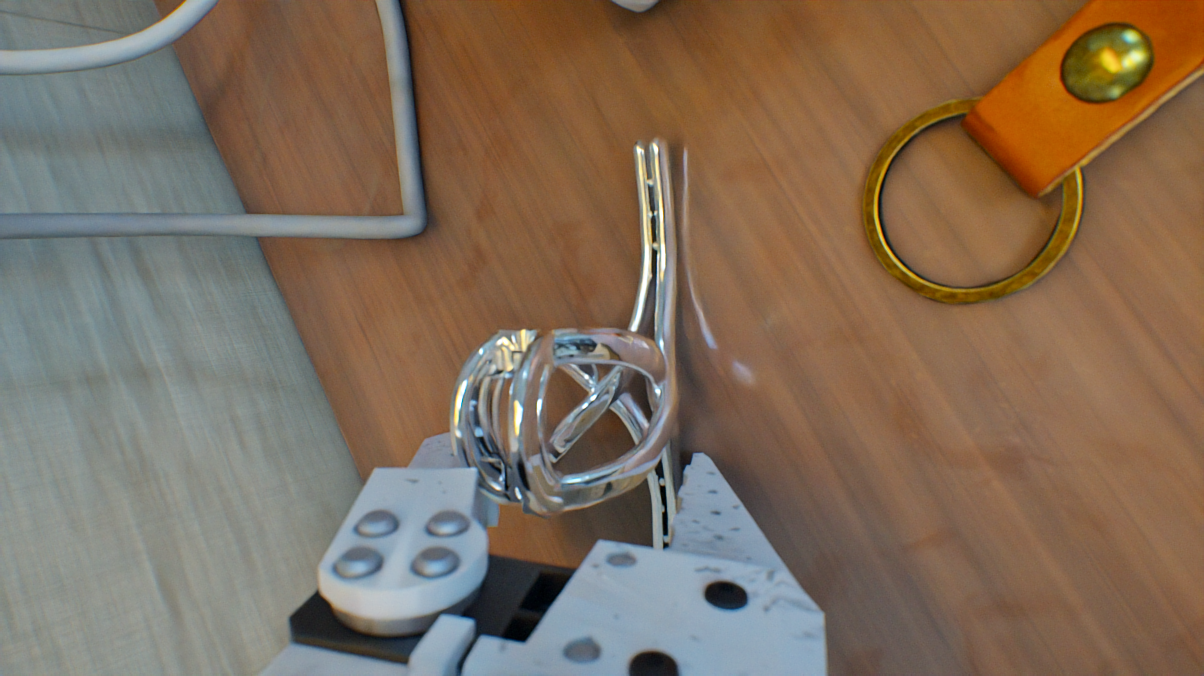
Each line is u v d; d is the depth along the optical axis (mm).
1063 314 129
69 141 277
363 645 96
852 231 149
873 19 142
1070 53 115
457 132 214
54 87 284
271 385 279
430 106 220
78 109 286
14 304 237
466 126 212
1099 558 130
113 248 267
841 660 162
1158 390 122
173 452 245
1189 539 122
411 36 221
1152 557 125
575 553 206
